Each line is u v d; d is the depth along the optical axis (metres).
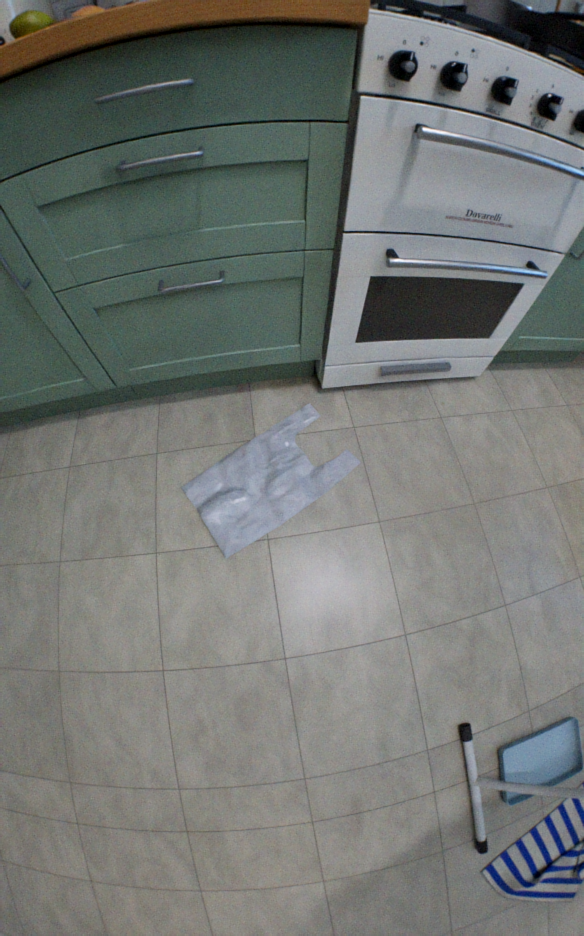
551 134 0.334
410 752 0.592
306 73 0.285
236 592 0.760
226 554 0.793
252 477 0.878
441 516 0.846
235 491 0.857
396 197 0.462
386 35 0.232
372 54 0.257
